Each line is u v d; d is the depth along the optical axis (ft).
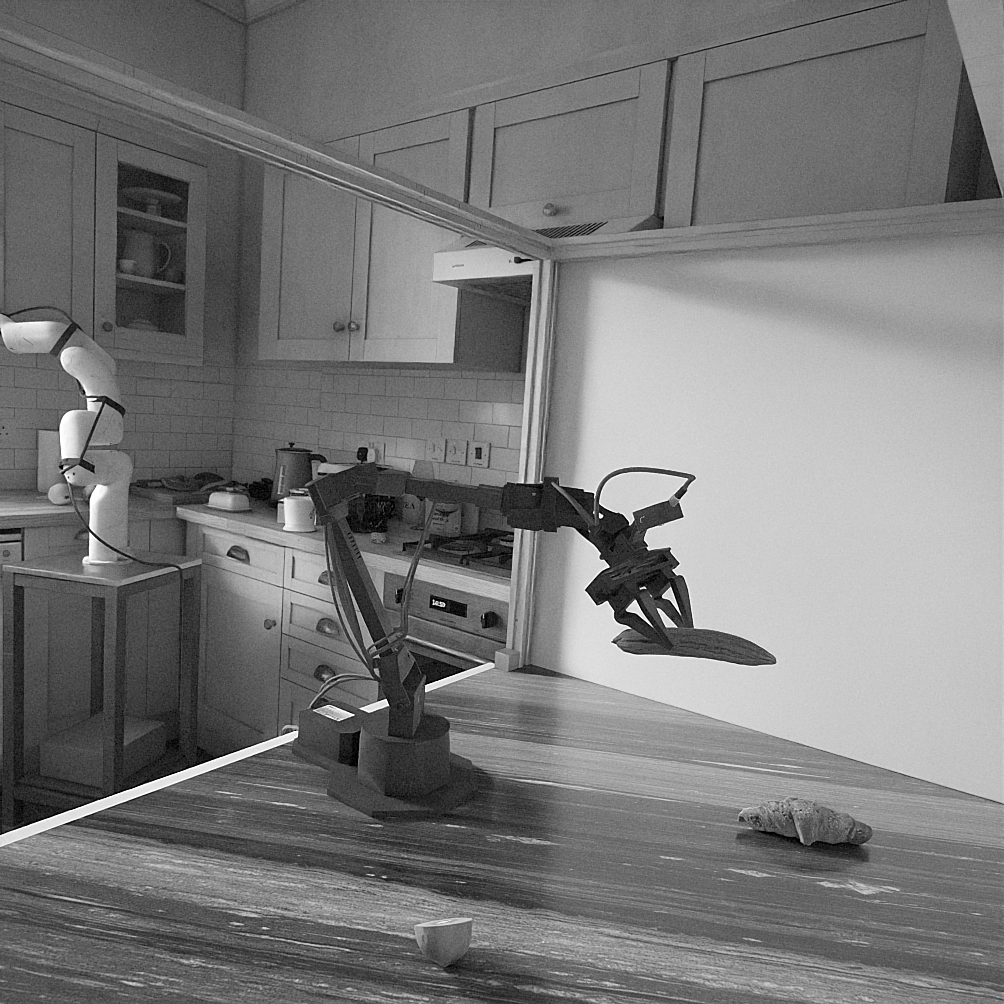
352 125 8.171
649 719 4.558
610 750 4.088
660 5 7.189
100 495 7.016
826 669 4.252
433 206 4.108
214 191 11.008
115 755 6.689
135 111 2.892
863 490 4.099
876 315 4.024
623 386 4.904
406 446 9.428
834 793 3.774
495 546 6.842
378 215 8.090
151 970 2.309
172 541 9.107
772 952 2.583
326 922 2.577
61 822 3.074
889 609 4.051
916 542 3.962
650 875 2.977
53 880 2.696
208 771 3.554
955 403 3.832
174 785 3.406
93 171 8.704
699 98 5.872
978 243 3.744
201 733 9.460
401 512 9.529
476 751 3.962
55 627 8.215
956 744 3.897
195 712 7.773
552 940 2.566
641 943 2.582
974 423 3.788
